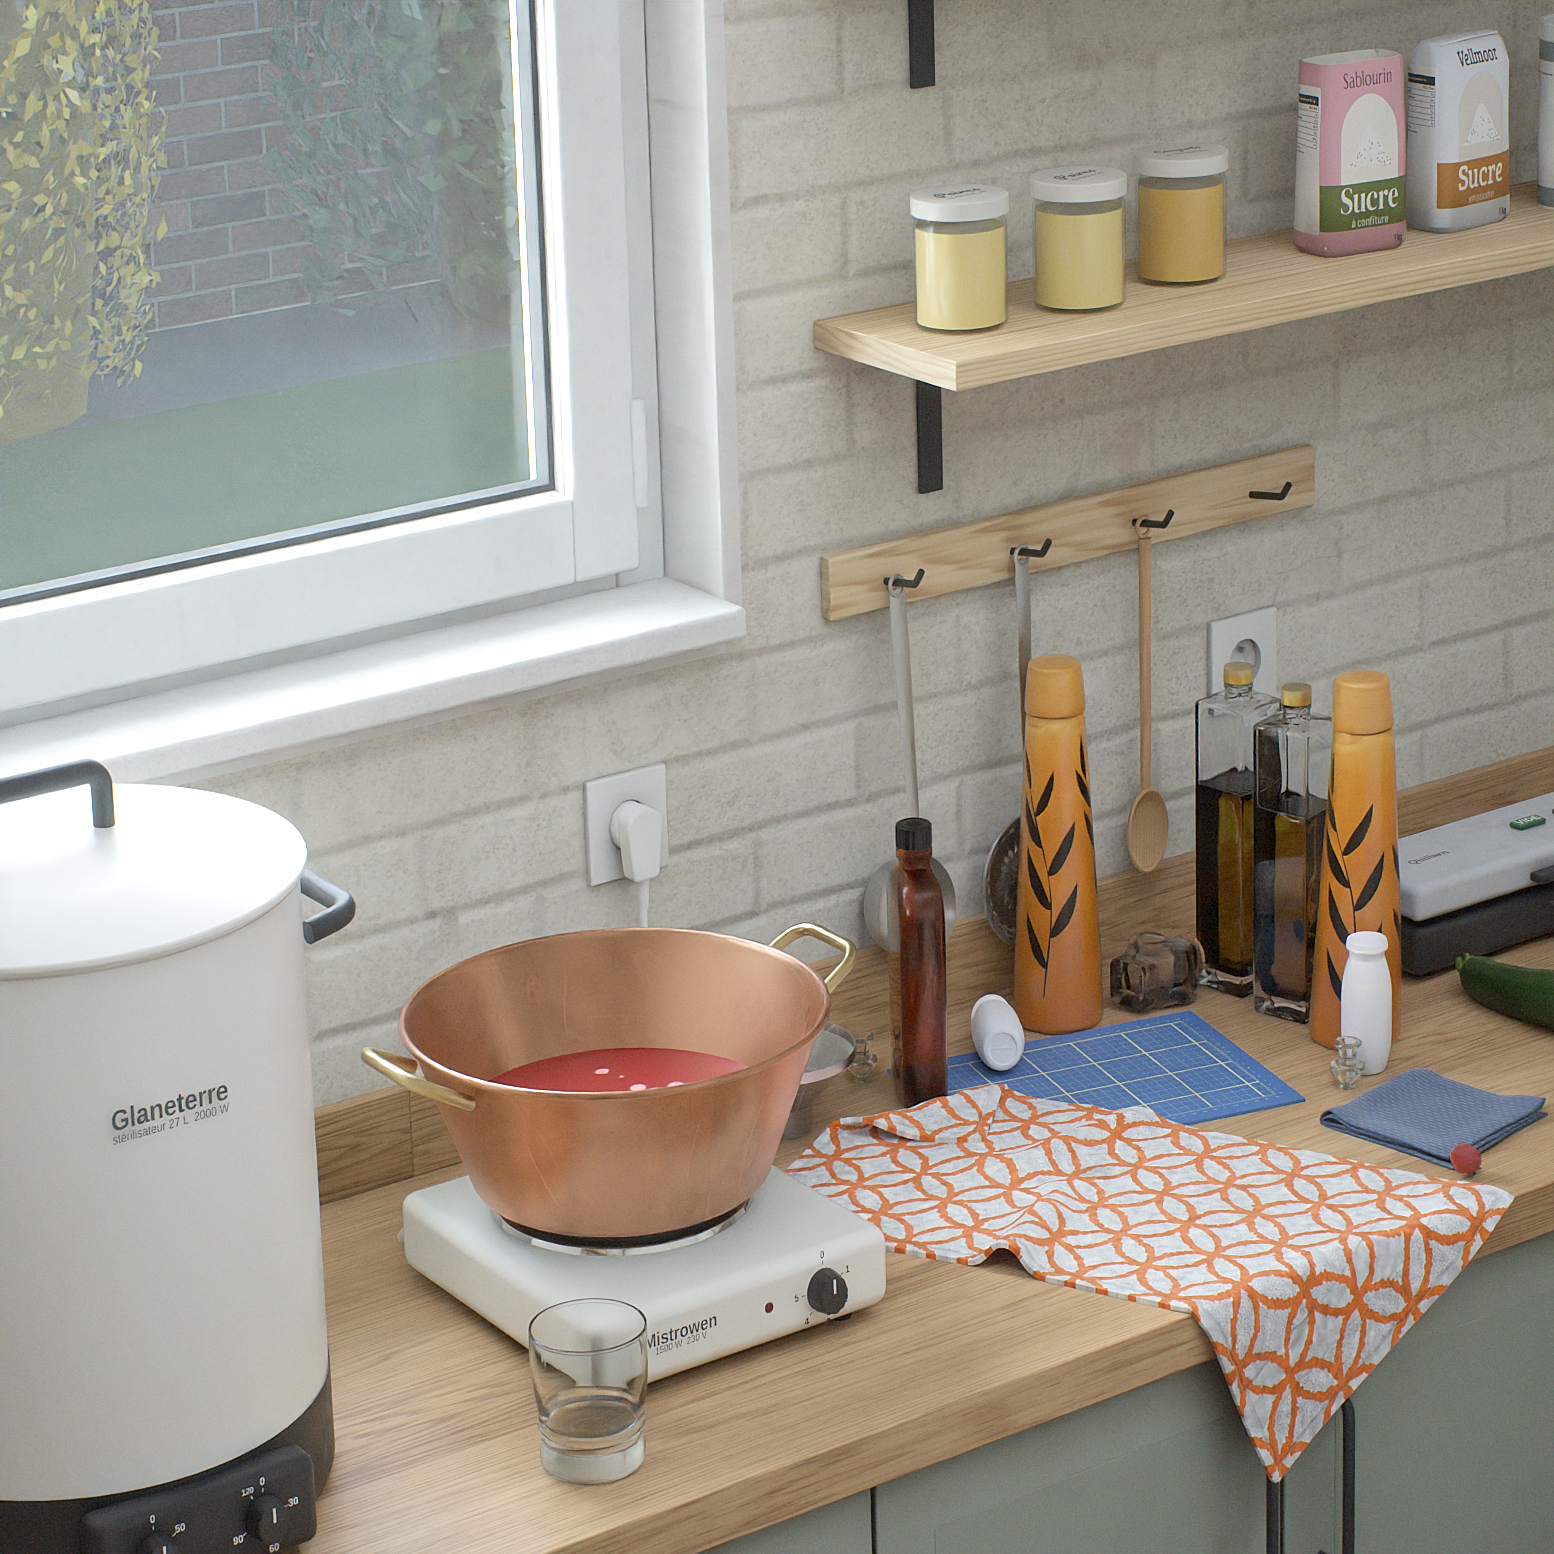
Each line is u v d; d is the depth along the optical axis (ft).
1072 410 12.583
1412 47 13.077
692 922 12.144
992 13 12.140
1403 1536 11.438
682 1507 9.917
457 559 11.738
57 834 9.717
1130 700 12.927
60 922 9.298
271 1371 9.705
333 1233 11.381
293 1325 9.771
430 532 11.674
